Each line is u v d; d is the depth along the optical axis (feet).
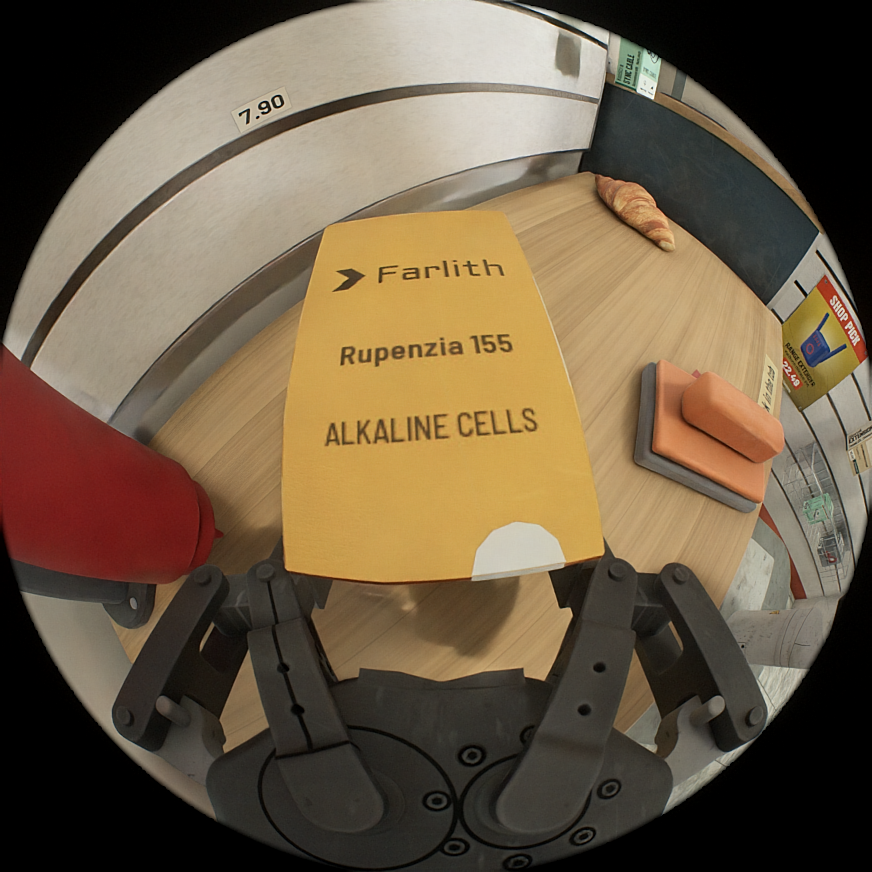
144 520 0.220
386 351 0.247
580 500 0.201
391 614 0.422
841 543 0.725
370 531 0.199
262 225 0.445
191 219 0.324
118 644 0.384
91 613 0.357
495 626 0.410
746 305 0.670
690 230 0.817
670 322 0.612
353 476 0.213
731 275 0.731
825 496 0.949
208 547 0.343
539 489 0.205
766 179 0.298
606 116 0.657
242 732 0.317
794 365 1.051
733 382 0.550
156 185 0.220
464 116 0.484
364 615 0.421
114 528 0.177
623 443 0.505
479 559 0.189
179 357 0.547
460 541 0.195
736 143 0.290
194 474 0.506
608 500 0.471
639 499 0.468
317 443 0.223
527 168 0.853
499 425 0.222
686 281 0.681
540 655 0.388
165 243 0.315
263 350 0.601
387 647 0.402
